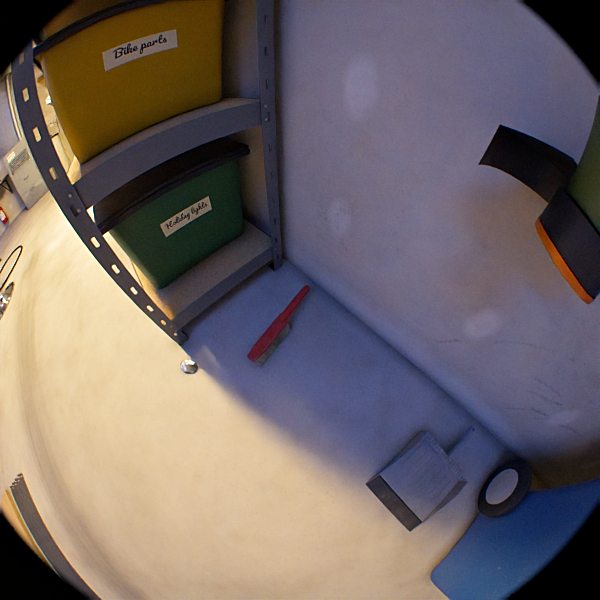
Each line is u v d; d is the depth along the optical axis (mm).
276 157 481
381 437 509
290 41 250
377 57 199
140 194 380
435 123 224
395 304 541
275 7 187
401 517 363
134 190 395
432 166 275
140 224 430
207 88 332
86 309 700
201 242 627
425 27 112
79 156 233
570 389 187
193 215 539
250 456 482
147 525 308
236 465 466
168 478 418
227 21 254
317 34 214
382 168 346
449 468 426
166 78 252
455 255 337
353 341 669
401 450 483
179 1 108
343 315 718
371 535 342
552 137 94
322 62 259
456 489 369
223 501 402
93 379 546
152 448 461
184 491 404
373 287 569
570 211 66
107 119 227
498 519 205
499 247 258
